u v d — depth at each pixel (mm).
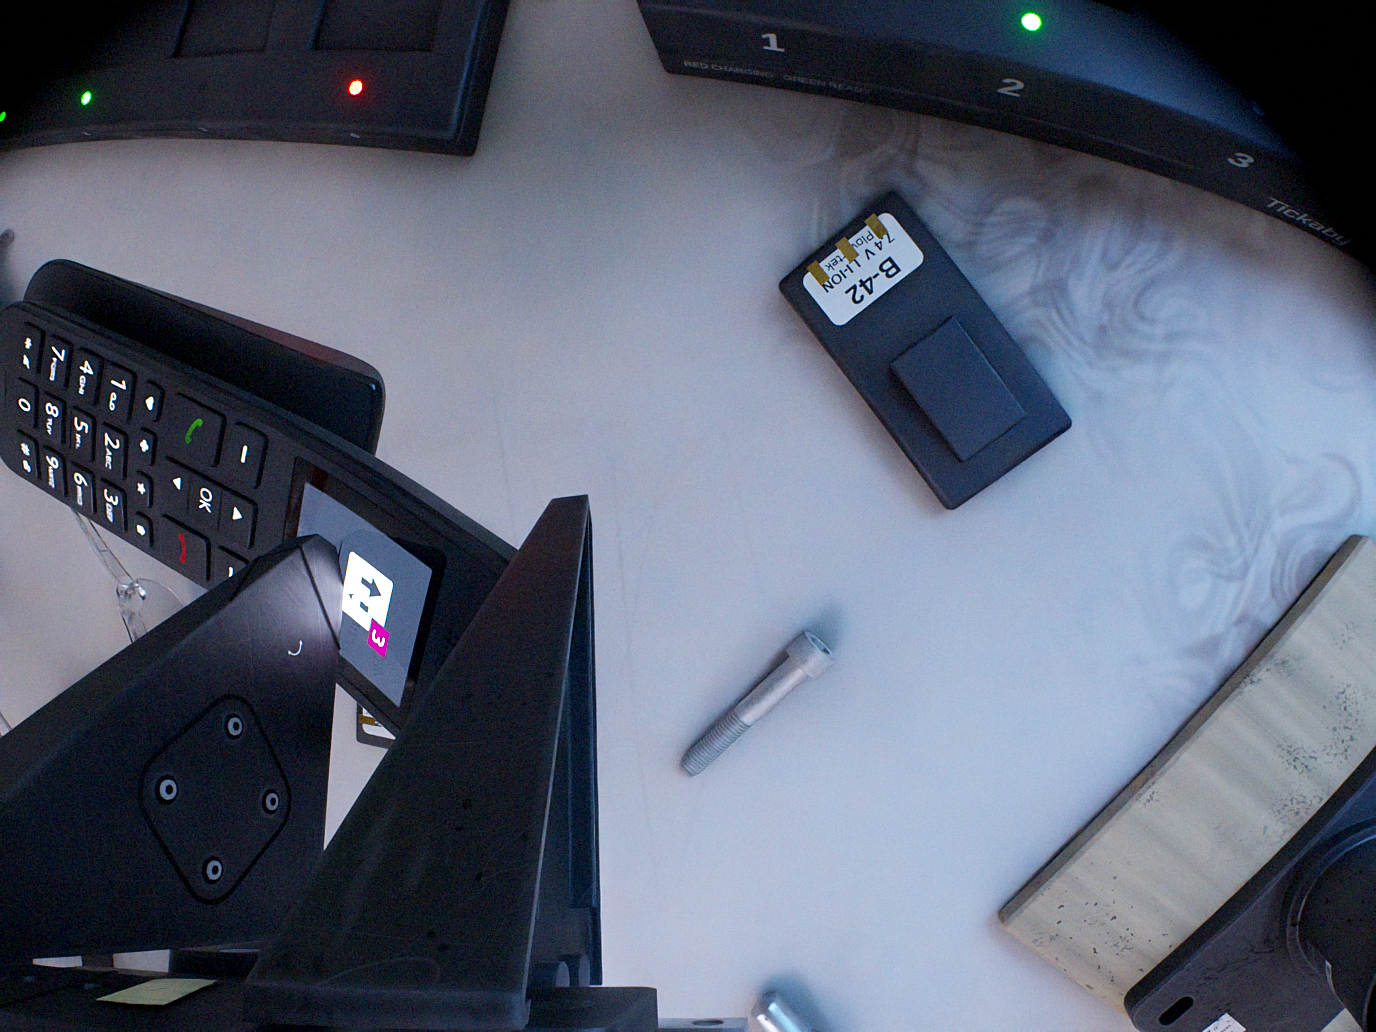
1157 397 228
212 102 258
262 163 281
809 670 263
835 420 255
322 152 274
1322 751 229
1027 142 218
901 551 260
